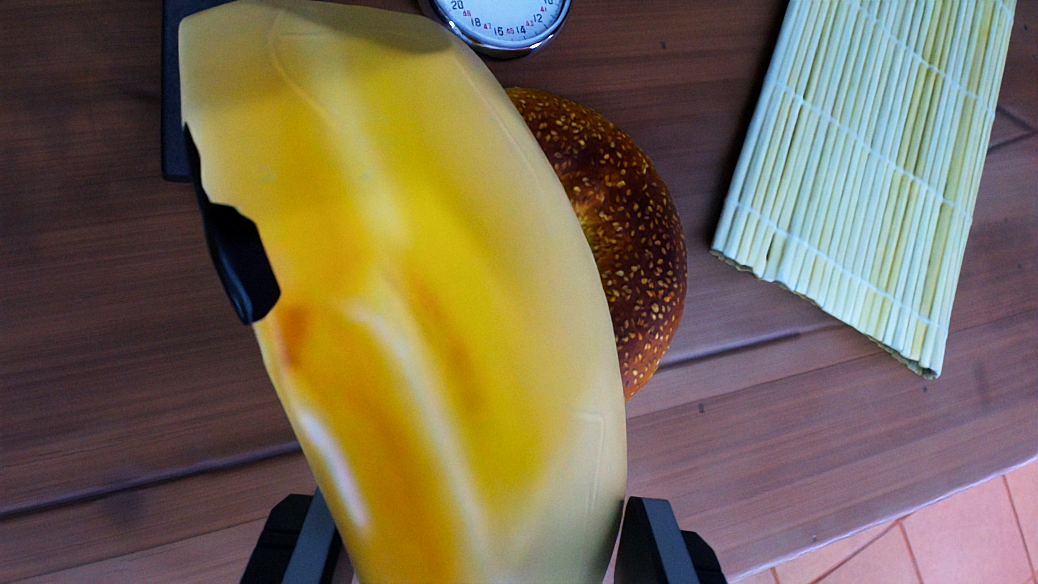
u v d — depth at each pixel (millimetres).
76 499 221
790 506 309
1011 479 1140
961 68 354
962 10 358
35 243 223
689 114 308
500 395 123
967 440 346
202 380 236
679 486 291
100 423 225
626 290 257
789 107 315
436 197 116
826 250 312
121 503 225
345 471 119
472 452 123
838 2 332
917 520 1066
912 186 335
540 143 257
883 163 330
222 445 236
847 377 325
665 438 291
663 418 292
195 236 239
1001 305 361
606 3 299
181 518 230
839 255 315
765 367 310
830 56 325
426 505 123
